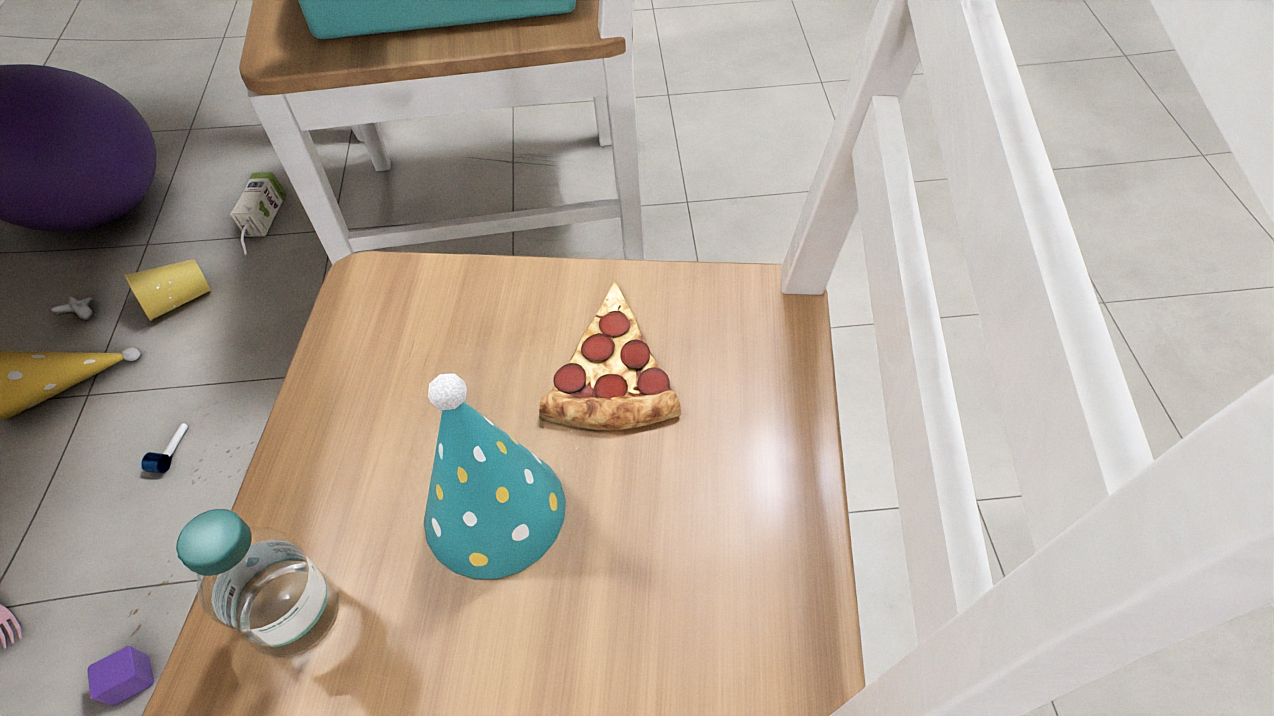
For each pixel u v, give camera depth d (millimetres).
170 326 1271
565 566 550
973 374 1188
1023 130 335
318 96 927
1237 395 1159
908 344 413
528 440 610
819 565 547
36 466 1128
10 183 1234
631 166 1076
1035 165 322
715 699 498
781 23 1738
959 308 1263
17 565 1046
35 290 1319
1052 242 297
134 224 1407
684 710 495
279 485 592
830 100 1578
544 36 927
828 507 573
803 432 609
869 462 1105
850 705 412
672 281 703
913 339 410
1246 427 183
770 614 528
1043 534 270
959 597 331
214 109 1595
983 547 344
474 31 935
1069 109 1545
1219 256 1315
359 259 725
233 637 527
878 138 504
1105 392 258
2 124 1211
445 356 658
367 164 1491
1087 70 1615
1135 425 251
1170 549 201
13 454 1141
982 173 346
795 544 557
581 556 554
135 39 1735
